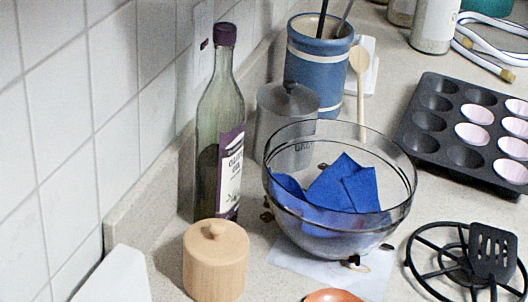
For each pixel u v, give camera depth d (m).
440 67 1.402
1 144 0.584
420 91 1.238
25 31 0.570
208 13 0.926
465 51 1.439
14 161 0.610
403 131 1.123
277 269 0.909
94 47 0.683
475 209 1.018
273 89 1.062
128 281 0.772
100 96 0.724
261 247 0.943
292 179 0.937
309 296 0.844
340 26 1.159
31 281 0.696
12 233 0.639
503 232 0.912
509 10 1.654
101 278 0.760
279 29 1.260
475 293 0.877
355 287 0.882
